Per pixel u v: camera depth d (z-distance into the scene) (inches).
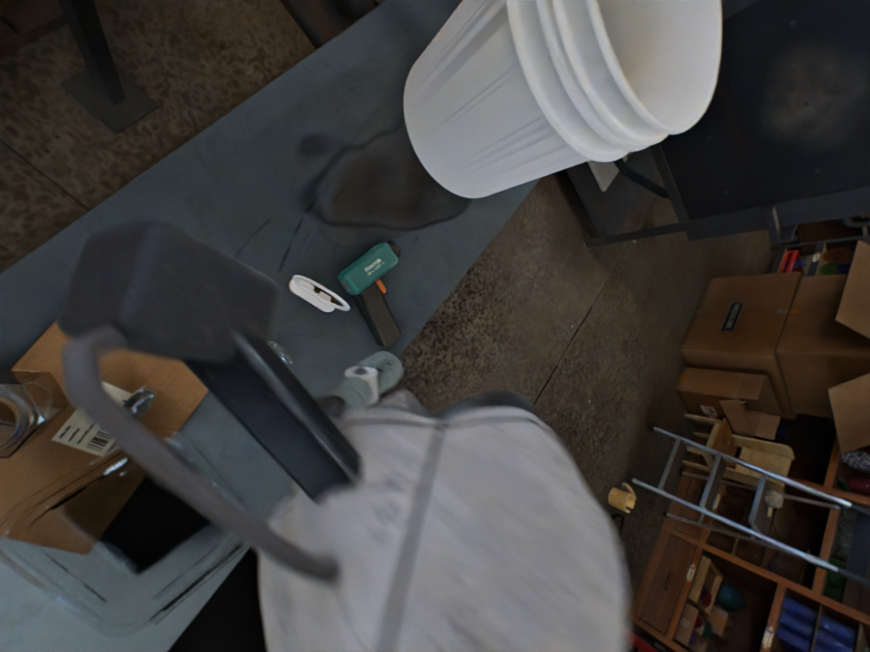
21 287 15.15
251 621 27.02
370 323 22.94
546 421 78.46
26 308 15.26
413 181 25.06
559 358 79.90
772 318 98.96
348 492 2.83
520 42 15.68
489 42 17.03
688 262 111.81
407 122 24.31
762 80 45.85
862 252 86.60
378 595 2.33
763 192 55.00
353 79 22.45
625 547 98.97
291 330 21.12
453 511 2.76
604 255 87.41
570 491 3.13
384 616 2.25
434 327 61.42
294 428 2.66
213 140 18.61
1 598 15.24
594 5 13.03
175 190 17.84
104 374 16.60
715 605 107.28
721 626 98.58
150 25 39.36
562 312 79.75
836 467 95.00
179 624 18.75
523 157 20.51
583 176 72.23
